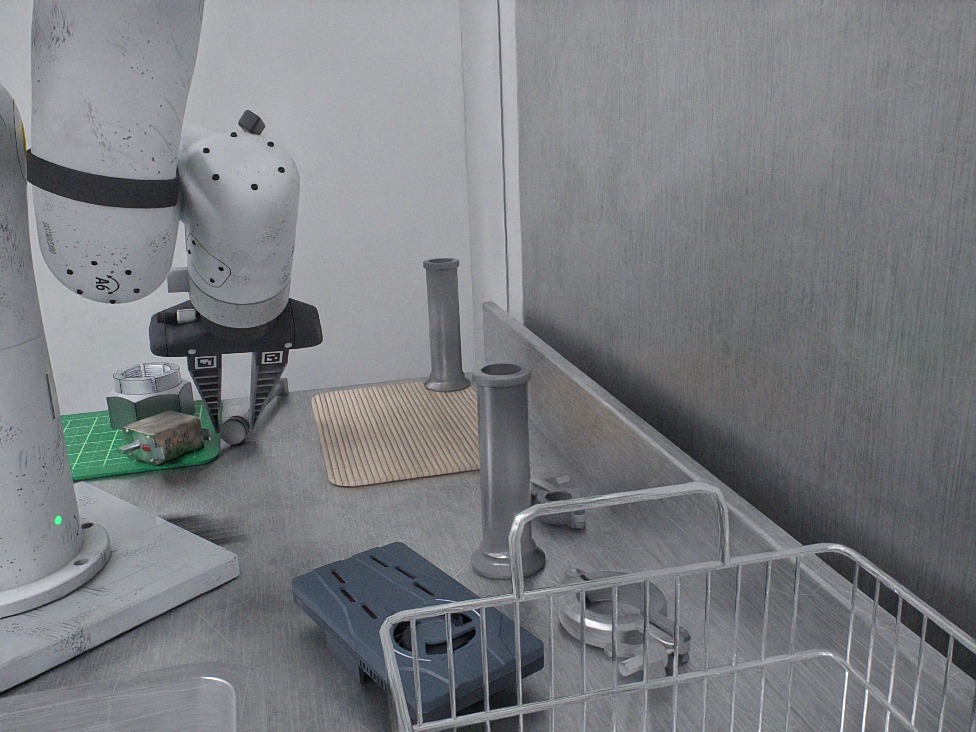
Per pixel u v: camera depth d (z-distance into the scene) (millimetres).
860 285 422
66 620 524
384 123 993
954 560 382
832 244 439
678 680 388
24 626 519
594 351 780
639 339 682
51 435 552
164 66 480
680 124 579
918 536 402
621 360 721
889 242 399
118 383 860
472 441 805
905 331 396
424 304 1062
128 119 477
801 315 471
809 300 463
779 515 514
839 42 418
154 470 781
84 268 535
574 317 821
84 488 706
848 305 432
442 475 747
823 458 466
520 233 972
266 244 607
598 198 732
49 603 543
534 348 826
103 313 973
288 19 940
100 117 472
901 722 359
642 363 681
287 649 517
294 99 963
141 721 386
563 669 489
